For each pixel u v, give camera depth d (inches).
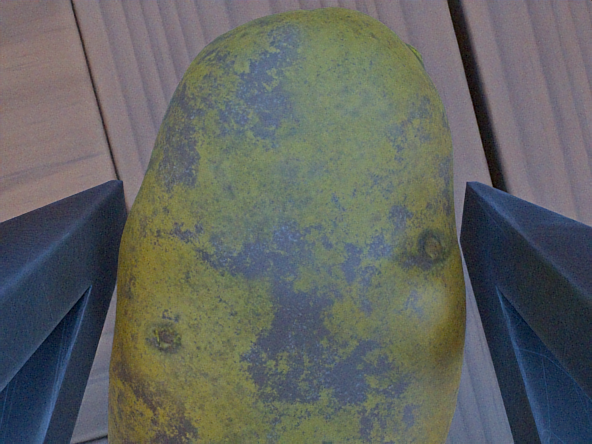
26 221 4.84
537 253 4.48
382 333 4.89
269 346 4.85
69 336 4.95
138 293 5.13
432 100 5.10
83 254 4.98
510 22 9.85
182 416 4.98
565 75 9.92
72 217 4.93
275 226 4.76
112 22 9.52
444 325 5.07
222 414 4.93
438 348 5.08
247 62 4.87
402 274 4.88
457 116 9.85
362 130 4.80
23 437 4.57
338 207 4.76
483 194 5.37
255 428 4.93
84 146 9.55
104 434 9.70
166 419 5.01
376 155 4.82
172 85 9.60
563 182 9.97
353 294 4.80
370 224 4.82
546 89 9.91
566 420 4.64
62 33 9.49
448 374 5.20
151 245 5.07
